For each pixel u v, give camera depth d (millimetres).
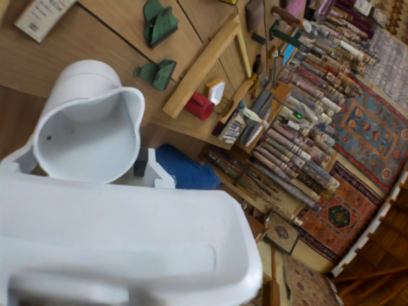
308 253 3640
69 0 191
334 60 3215
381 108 3319
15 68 188
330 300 2305
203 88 792
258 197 4108
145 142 2216
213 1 438
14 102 770
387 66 3290
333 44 3150
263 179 3938
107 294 54
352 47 3153
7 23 140
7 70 178
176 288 68
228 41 611
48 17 183
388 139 3222
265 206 4026
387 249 2538
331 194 3276
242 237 102
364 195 3332
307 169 3398
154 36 345
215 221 109
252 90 1283
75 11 215
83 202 86
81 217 80
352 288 2671
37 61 214
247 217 2899
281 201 3952
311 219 3662
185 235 96
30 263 54
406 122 3075
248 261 88
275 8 830
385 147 3245
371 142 3380
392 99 3242
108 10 259
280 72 1850
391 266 2274
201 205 115
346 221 3405
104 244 76
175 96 636
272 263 2768
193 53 527
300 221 3616
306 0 1274
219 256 92
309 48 3171
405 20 3000
